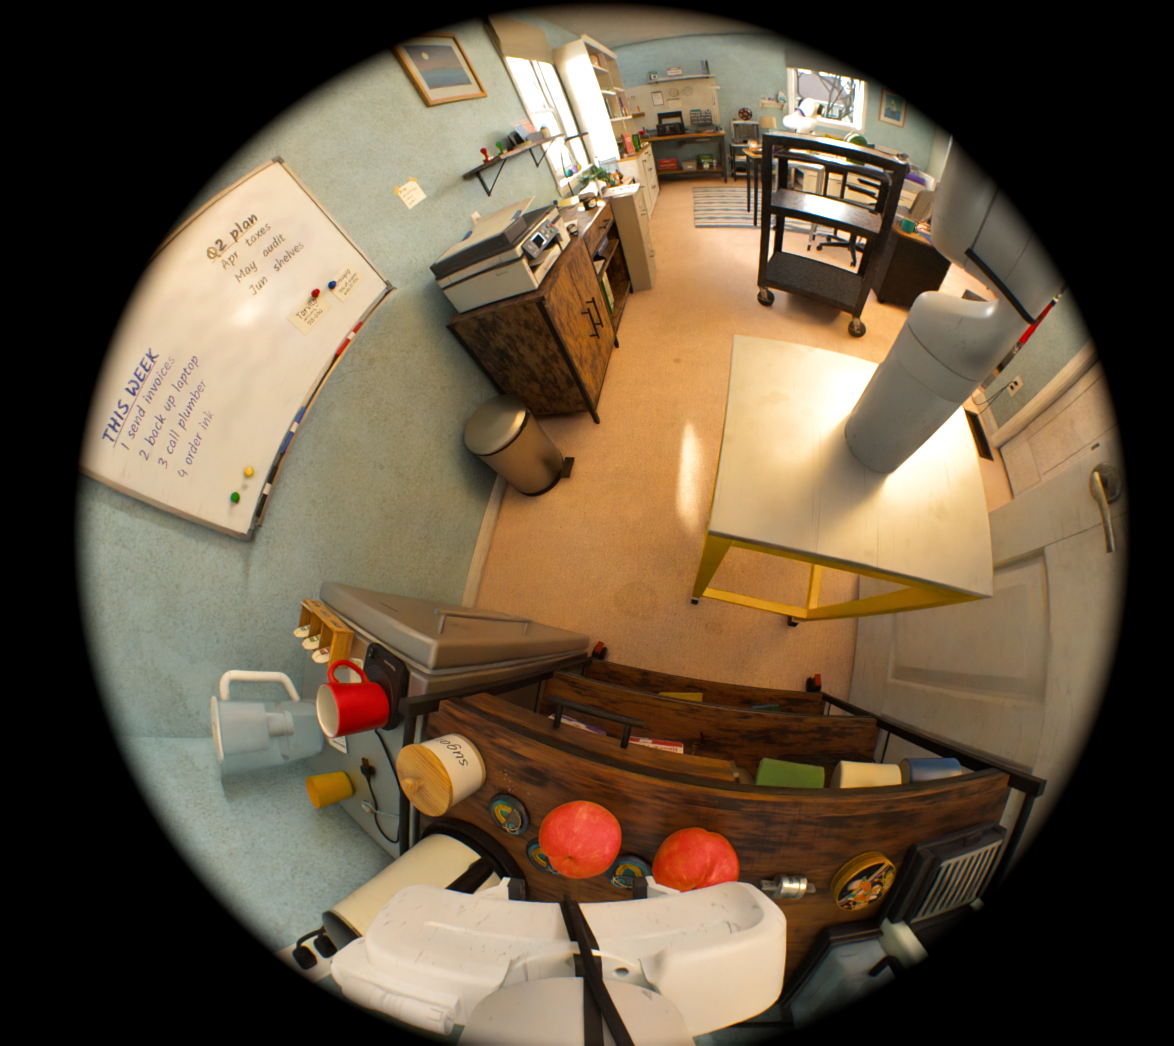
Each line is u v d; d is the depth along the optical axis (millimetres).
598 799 255
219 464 335
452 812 284
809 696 762
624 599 1174
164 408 174
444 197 661
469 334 966
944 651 412
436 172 564
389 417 816
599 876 219
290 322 406
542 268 779
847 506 274
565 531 1334
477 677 491
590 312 1068
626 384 1500
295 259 335
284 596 536
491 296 818
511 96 559
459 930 56
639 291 1766
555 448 1356
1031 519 203
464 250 637
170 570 234
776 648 958
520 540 1385
